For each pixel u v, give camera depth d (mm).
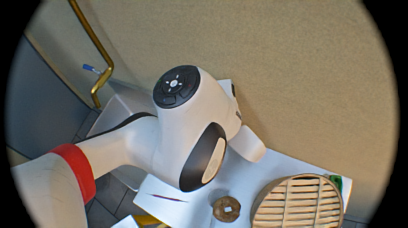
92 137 222
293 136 458
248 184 553
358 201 614
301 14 184
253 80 359
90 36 424
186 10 276
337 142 365
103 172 226
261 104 415
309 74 265
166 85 222
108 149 231
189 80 210
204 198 554
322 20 171
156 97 220
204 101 216
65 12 418
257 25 241
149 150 245
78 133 1833
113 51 529
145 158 249
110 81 751
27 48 906
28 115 1132
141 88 676
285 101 360
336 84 243
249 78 360
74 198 112
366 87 200
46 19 523
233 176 576
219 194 548
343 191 454
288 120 410
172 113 208
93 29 455
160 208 555
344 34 164
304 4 168
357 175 427
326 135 371
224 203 496
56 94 1427
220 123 267
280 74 305
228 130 308
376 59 150
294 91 320
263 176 557
